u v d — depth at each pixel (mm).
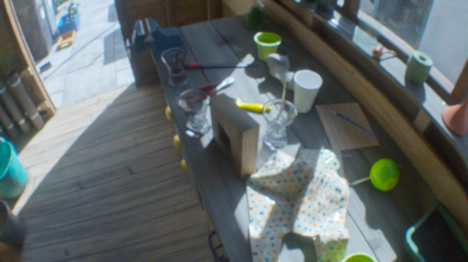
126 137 1910
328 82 911
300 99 769
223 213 596
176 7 1999
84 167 1717
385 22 3161
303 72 773
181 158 1788
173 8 1995
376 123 779
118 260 1289
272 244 531
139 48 981
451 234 466
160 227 1452
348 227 559
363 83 798
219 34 1134
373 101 776
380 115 762
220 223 579
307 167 589
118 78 2406
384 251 506
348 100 849
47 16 2845
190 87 892
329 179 597
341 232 490
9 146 1503
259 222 573
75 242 1331
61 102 2205
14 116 1735
